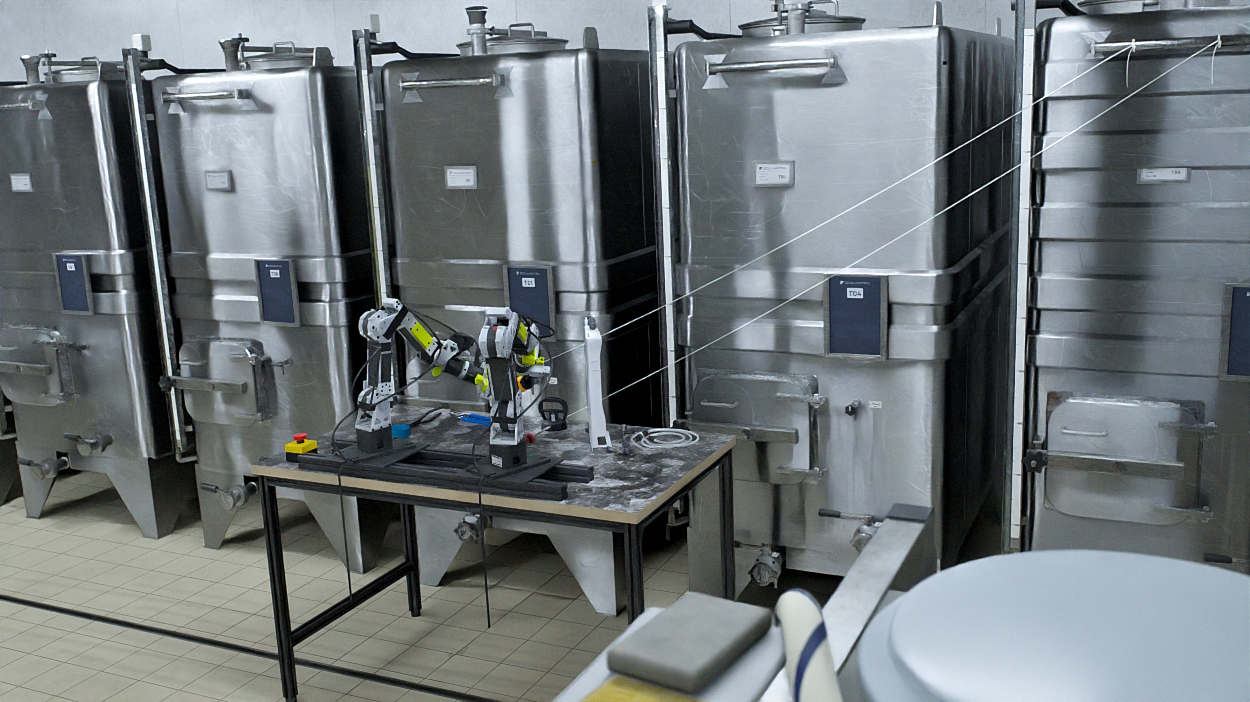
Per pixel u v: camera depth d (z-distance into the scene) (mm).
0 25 7367
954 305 3568
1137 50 3054
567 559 4256
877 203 3488
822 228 3576
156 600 4538
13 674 3980
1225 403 3189
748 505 3880
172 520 5262
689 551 4028
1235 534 3246
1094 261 3259
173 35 6769
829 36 3459
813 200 3571
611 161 3964
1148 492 3256
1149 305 3200
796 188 3586
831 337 3604
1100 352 3280
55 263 5044
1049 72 3191
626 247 4105
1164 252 3177
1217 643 951
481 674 3836
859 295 3538
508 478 3152
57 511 5626
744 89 3593
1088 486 3323
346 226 4480
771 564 3814
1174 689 883
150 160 4697
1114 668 918
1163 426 3183
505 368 3159
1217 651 938
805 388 3674
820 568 3827
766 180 3609
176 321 5209
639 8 5498
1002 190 4367
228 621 4322
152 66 4659
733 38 3616
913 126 3396
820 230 3580
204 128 4567
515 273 4051
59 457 5702
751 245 3687
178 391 4891
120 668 3989
